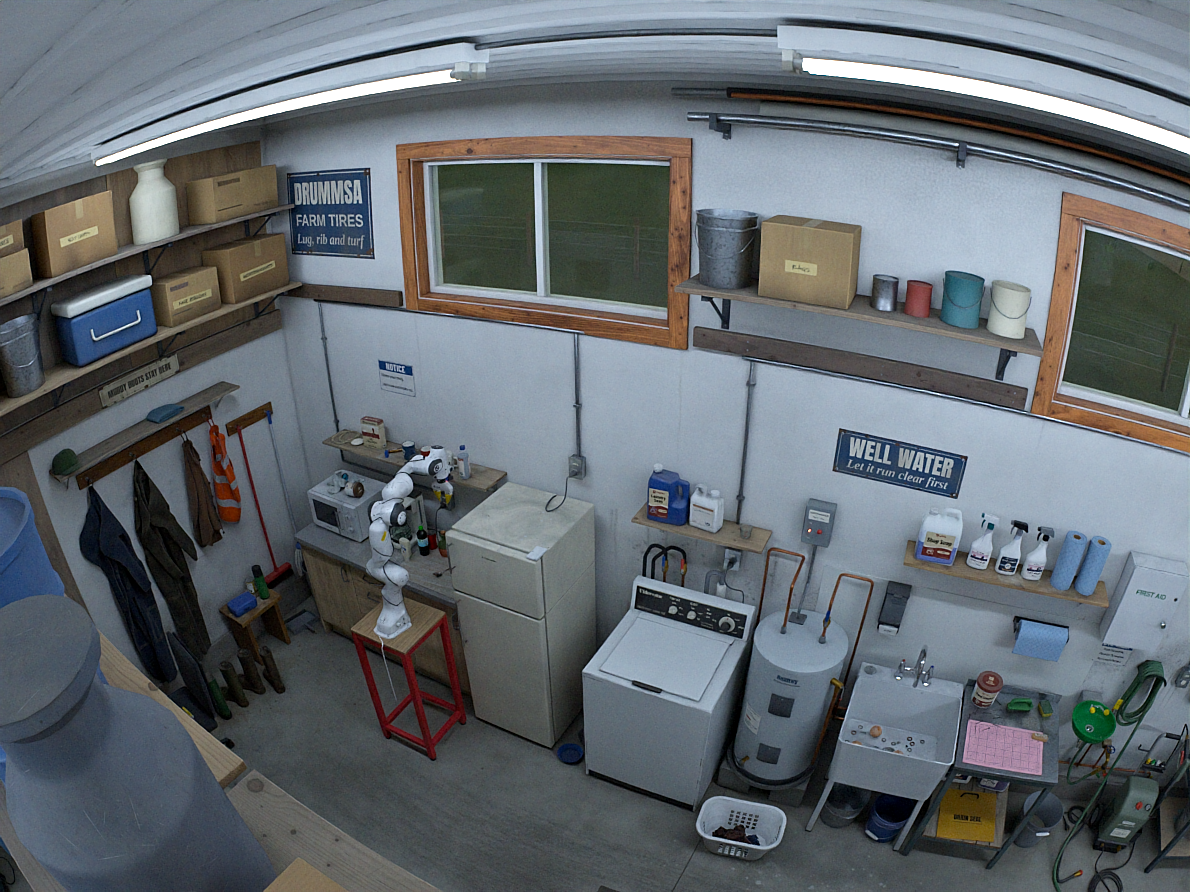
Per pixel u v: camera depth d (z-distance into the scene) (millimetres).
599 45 1833
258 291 3898
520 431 3936
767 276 2649
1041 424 2606
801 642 3223
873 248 2689
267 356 4500
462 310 3760
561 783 3746
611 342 3448
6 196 2382
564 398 3710
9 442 2715
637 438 3604
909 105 2264
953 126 2223
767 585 3598
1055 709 2885
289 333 4562
